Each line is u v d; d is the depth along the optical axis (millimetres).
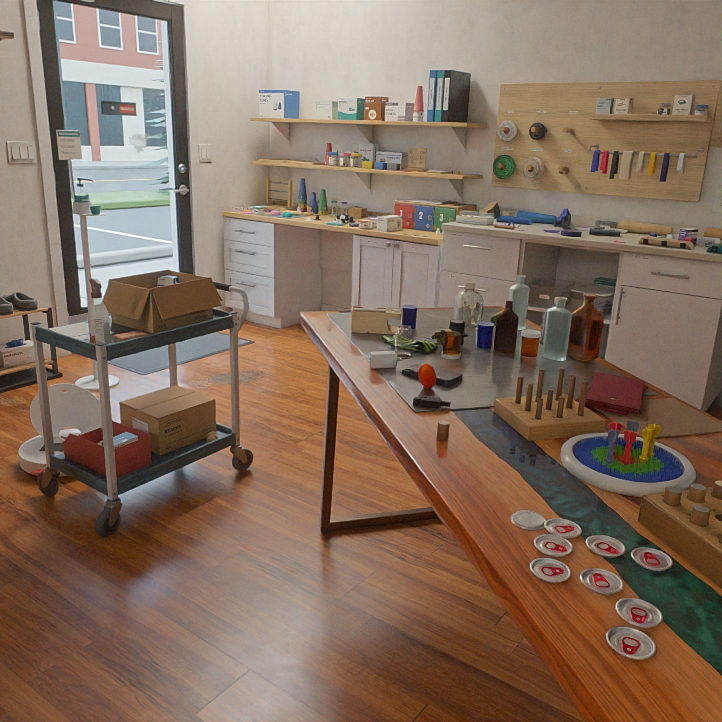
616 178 3934
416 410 1631
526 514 1193
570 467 1354
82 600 2126
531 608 963
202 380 4006
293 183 5336
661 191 3813
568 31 3927
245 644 1968
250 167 5271
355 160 4756
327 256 5266
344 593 2200
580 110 3964
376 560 2375
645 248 3380
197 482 2853
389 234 4276
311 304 5339
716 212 3697
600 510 1225
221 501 2715
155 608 2102
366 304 4521
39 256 4080
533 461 1402
